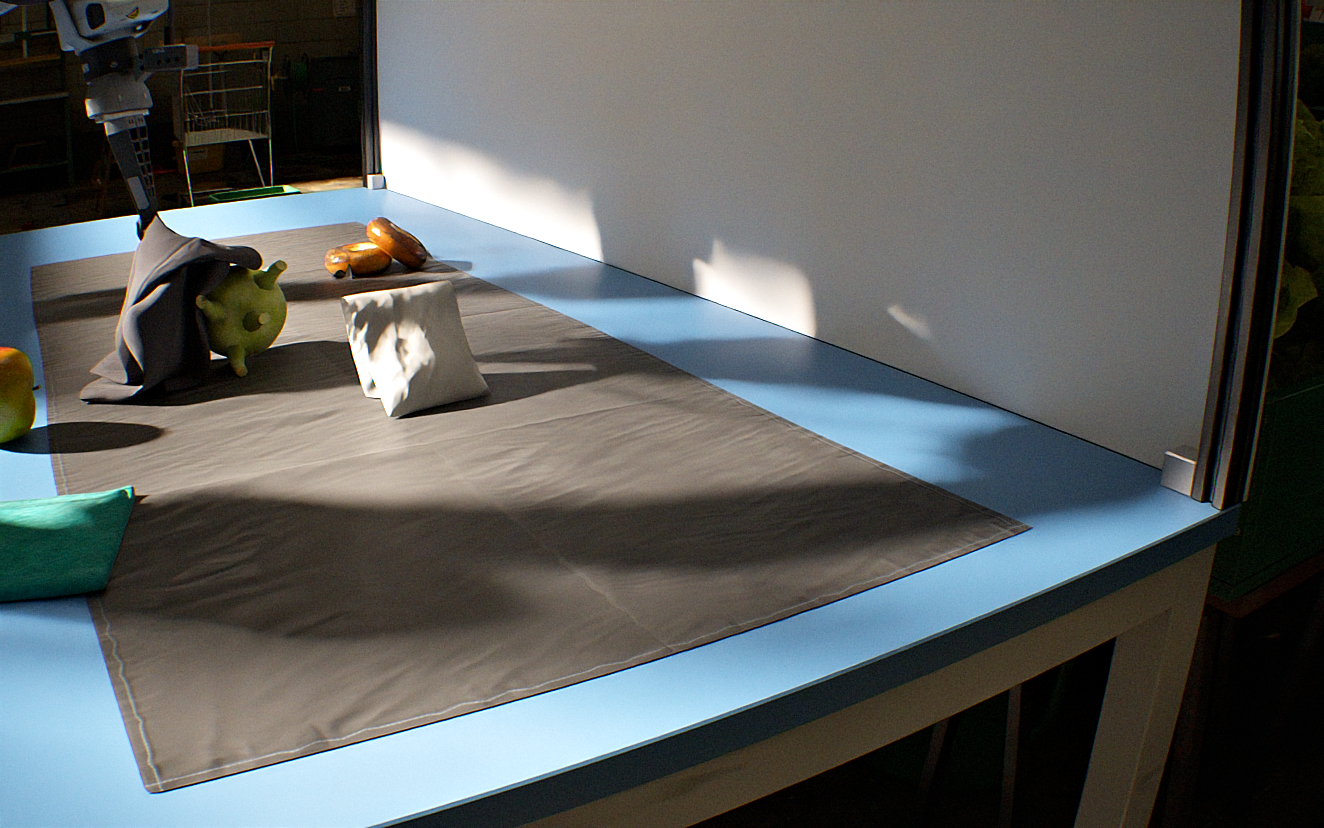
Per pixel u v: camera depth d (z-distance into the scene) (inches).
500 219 70.15
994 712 59.36
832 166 43.27
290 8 368.73
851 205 42.75
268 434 34.97
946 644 24.02
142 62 37.33
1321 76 60.09
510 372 41.31
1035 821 58.37
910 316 41.08
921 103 38.60
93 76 36.76
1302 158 38.38
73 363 42.55
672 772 20.72
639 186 55.55
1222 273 28.40
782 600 25.24
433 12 74.71
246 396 37.99
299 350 44.06
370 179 87.68
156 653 22.25
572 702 21.36
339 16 378.56
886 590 25.70
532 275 56.97
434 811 18.12
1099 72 31.89
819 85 43.01
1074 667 73.66
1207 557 30.53
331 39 379.93
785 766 22.96
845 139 42.34
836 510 29.90
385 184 88.13
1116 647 32.23
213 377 40.69
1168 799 40.27
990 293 37.52
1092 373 34.33
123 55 36.96
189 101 340.99
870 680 22.98
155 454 33.15
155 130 356.39
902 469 32.72
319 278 56.69
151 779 18.17
